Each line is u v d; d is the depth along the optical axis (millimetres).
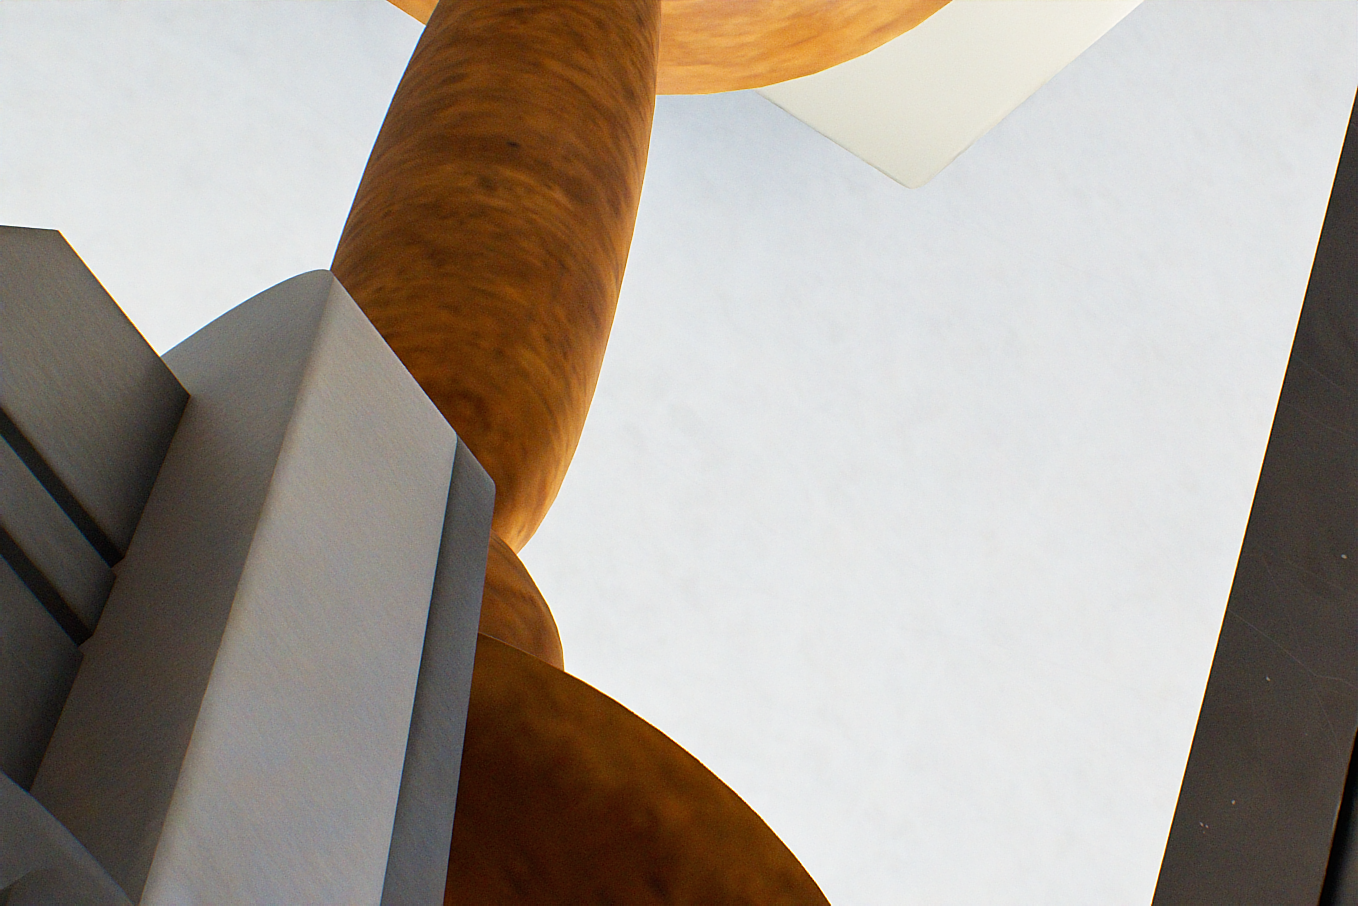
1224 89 616
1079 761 533
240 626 60
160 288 481
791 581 518
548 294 136
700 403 523
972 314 561
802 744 507
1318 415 625
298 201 500
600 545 503
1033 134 586
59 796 57
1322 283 641
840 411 537
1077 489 557
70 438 70
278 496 67
